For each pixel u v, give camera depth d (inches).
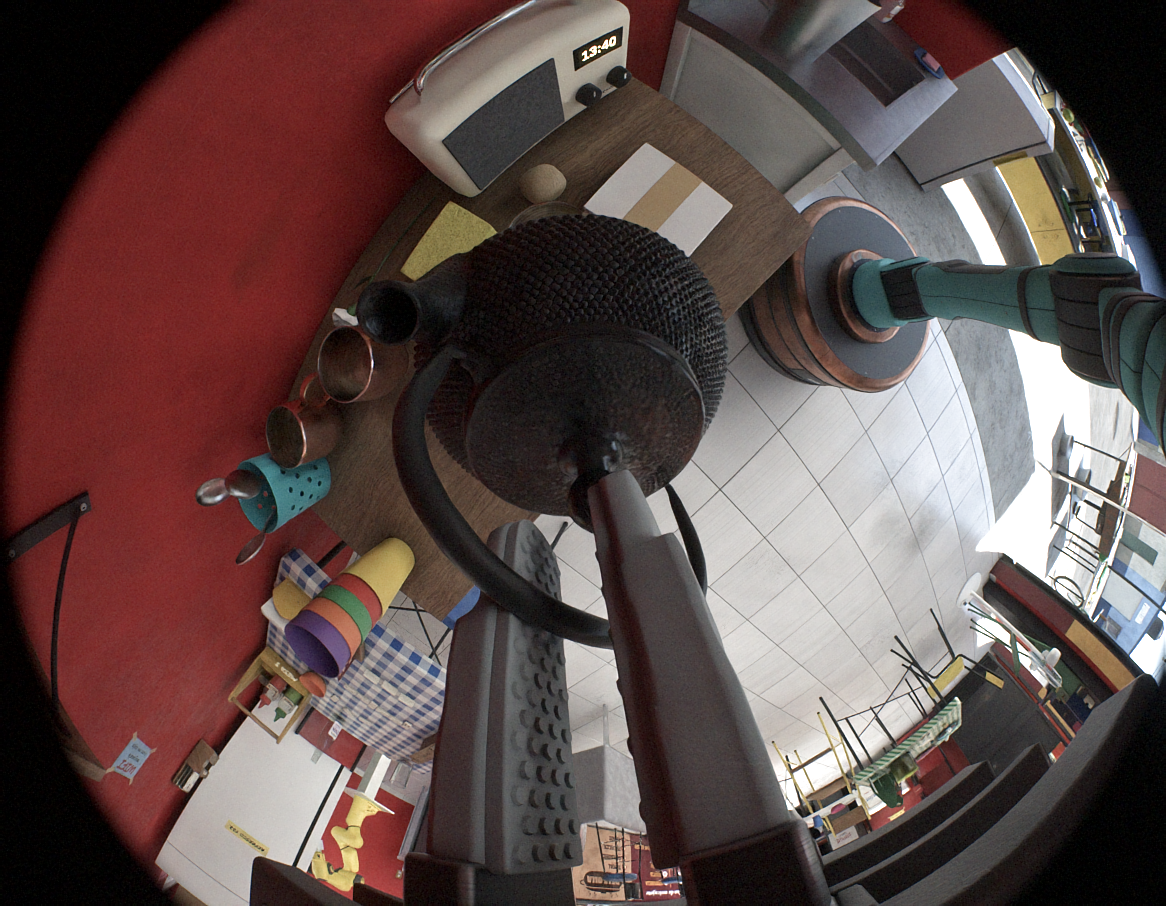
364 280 12.88
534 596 2.26
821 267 26.27
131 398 4.51
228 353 8.98
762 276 13.26
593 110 10.62
